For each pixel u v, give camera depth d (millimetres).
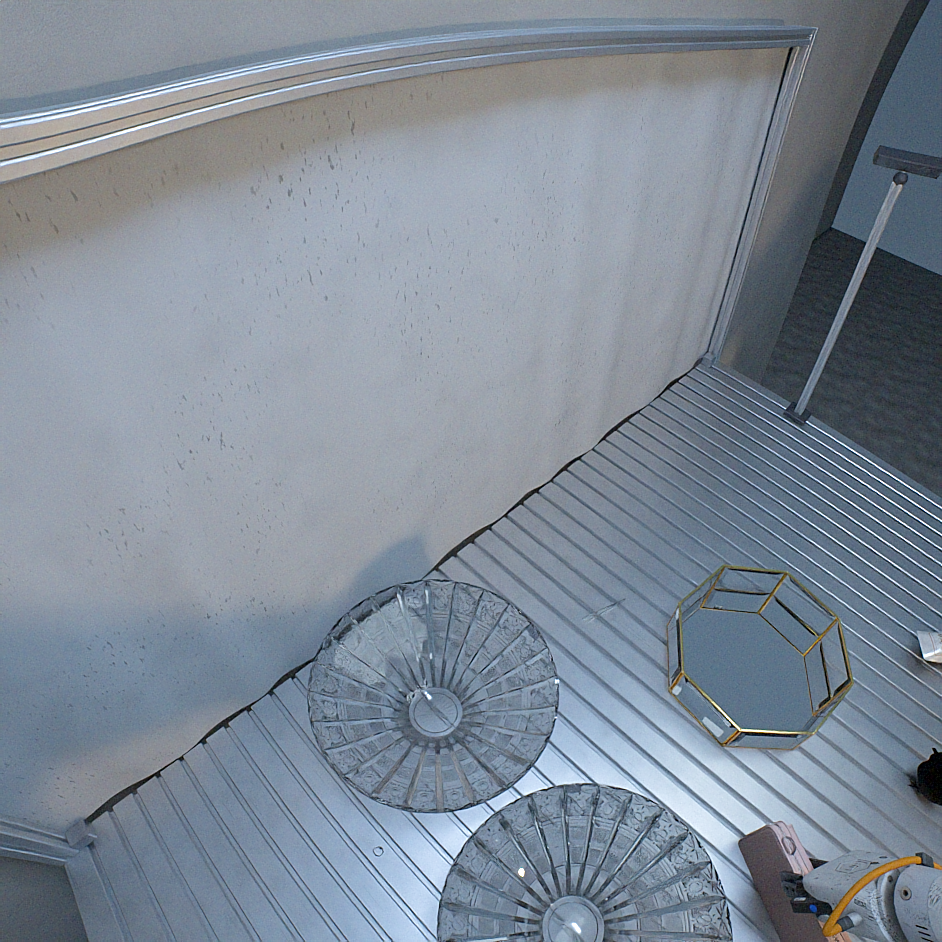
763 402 1425
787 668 928
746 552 1106
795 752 831
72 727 626
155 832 744
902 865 480
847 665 854
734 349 1955
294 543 764
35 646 528
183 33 375
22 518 459
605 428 1310
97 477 498
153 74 377
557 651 966
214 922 661
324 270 565
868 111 3779
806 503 1194
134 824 739
